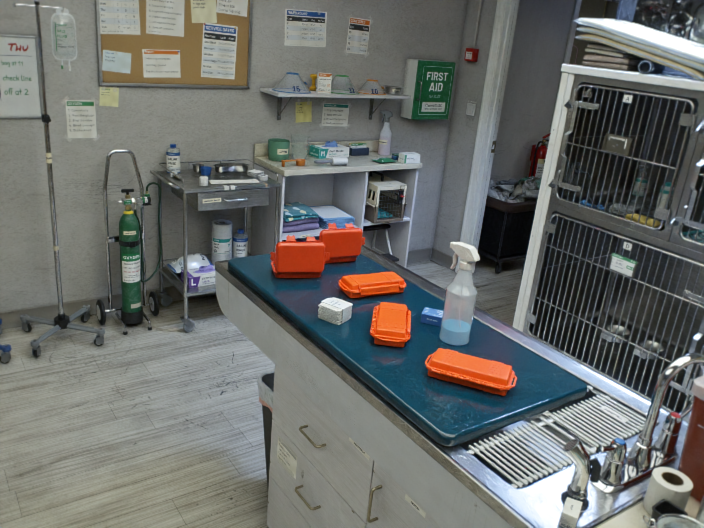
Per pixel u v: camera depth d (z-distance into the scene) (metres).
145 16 3.424
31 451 2.630
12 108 3.228
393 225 4.657
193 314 3.950
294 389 1.929
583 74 2.970
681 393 3.039
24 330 3.551
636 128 3.434
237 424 2.931
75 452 2.650
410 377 1.592
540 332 3.539
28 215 3.454
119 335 3.618
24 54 3.175
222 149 3.946
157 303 3.809
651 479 1.237
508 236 4.914
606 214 2.970
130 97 3.537
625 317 3.763
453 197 4.988
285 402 1.992
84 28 3.292
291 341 1.877
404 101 4.554
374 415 1.562
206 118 3.821
